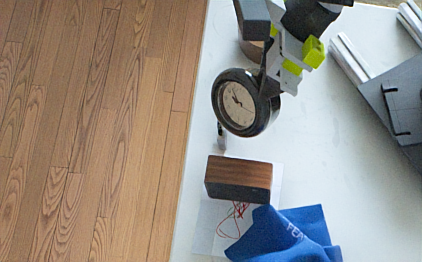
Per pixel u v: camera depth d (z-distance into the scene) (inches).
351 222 30.82
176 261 28.58
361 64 32.61
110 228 57.42
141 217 58.29
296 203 30.62
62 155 58.89
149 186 59.44
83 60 62.56
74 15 64.06
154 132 61.37
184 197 29.67
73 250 56.14
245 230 29.65
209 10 33.41
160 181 59.81
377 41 34.76
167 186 59.77
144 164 60.08
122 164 59.68
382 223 31.11
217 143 30.92
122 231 57.53
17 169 57.66
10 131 58.74
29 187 57.31
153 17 65.69
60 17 63.69
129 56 63.65
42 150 58.69
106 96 61.71
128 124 61.15
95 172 58.93
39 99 60.33
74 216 57.18
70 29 63.44
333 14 21.24
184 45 65.25
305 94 32.77
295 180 31.02
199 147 30.67
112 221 57.67
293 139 31.76
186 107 62.91
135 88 62.58
